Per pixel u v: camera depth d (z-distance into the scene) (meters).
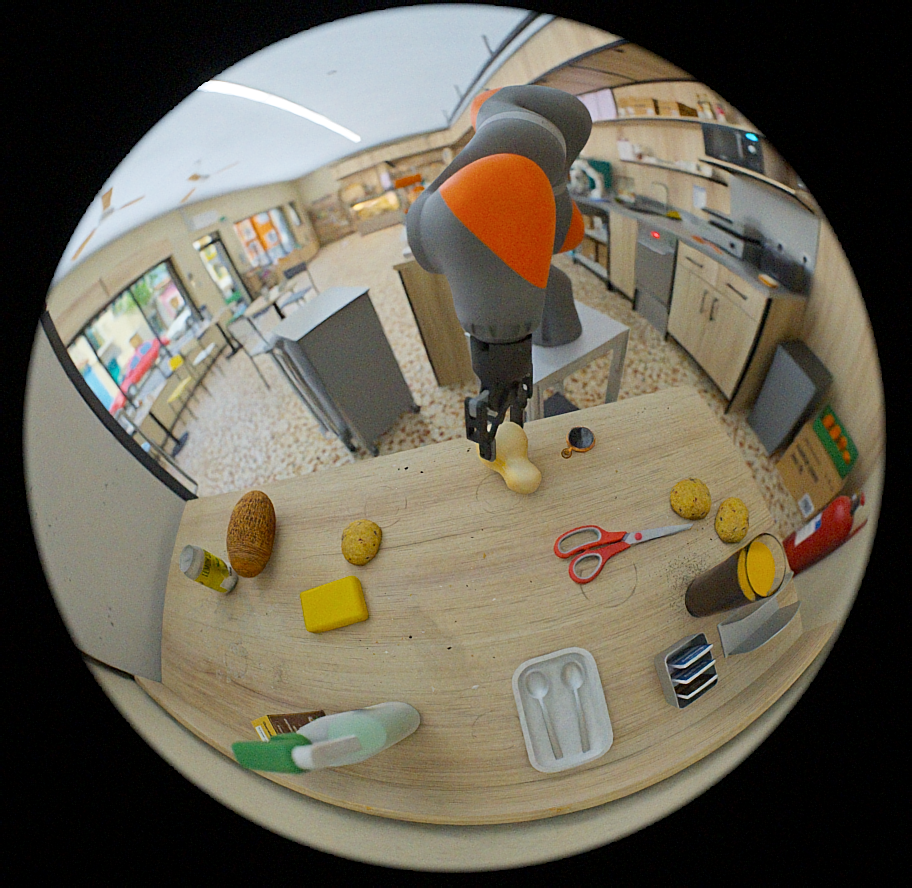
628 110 1.018
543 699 0.244
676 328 1.643
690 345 1.542
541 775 0.170
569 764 0.166
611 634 0.275
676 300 1.527
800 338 0.814
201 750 0.116
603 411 0.486
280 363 1.241
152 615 0.367
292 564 0.431
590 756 0.167
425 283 1.477
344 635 0.343
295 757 0.079
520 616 0.322
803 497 0.768
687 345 1.576
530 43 0.684
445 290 1.522
